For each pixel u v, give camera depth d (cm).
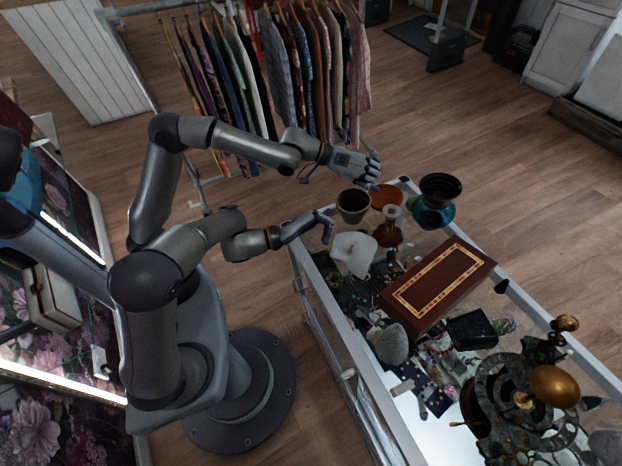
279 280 202.1
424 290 86.9
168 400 74.5
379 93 320.0
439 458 116.8
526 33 326.8
